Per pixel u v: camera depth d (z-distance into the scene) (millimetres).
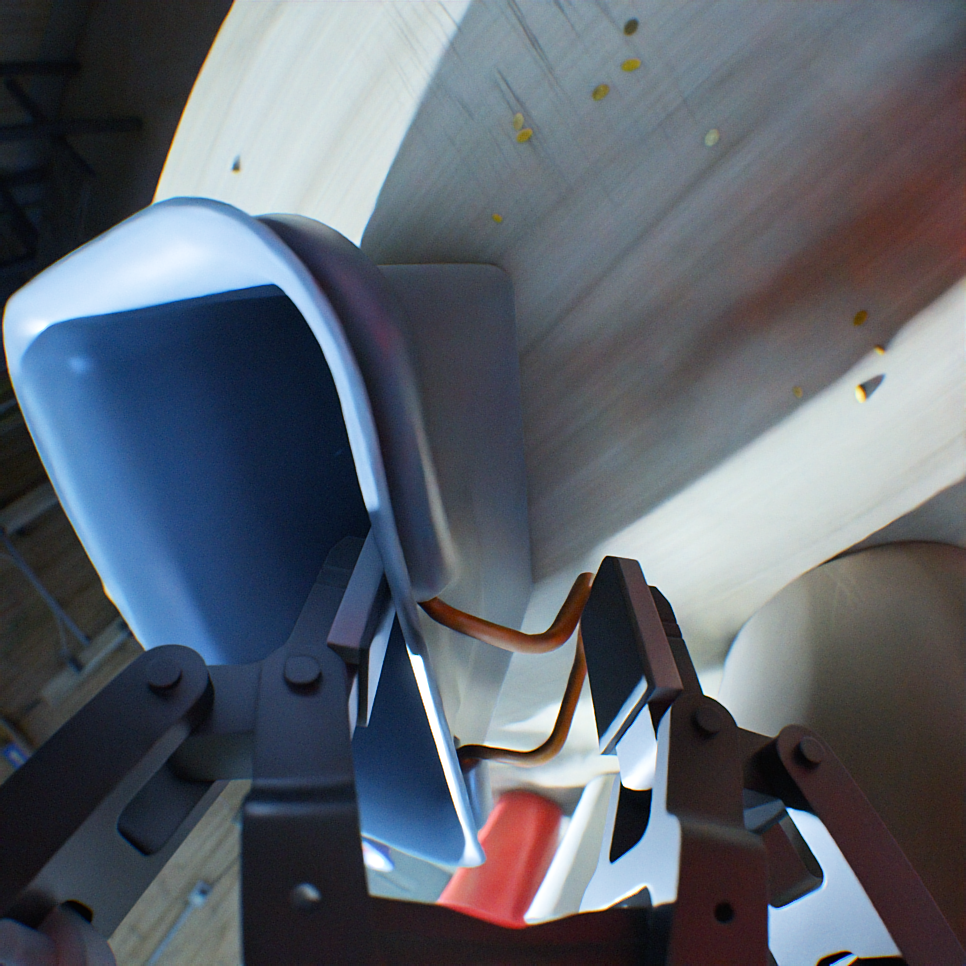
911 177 100
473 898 291
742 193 128
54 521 1865
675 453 186
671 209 140
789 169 118
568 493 214
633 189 141
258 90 161
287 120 165
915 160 97
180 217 50
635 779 68
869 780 90
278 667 59
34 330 87
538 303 175
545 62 126
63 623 1689
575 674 125
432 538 81
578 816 303
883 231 114
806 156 113
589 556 228
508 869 312
